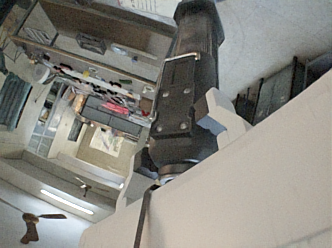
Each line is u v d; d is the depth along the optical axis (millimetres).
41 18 3076
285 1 1444
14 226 2357
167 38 2290
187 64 151
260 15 1719
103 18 2263
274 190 51
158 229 81
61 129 8932
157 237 79
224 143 85
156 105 135
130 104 4848
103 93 6909
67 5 2185
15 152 5690
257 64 2500
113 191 6354
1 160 3810
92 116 8120
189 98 128
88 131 12675
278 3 1497
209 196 69
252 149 63
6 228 2214
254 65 2548
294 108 57
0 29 3519
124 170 12651
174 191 84
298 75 2043
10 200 3032
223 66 2868
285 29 1743
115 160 12671
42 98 6431
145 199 96
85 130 12672
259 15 1725
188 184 79
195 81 140
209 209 66
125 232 99
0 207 2631
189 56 153
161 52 2652
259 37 2015
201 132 121
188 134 116
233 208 59
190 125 116
